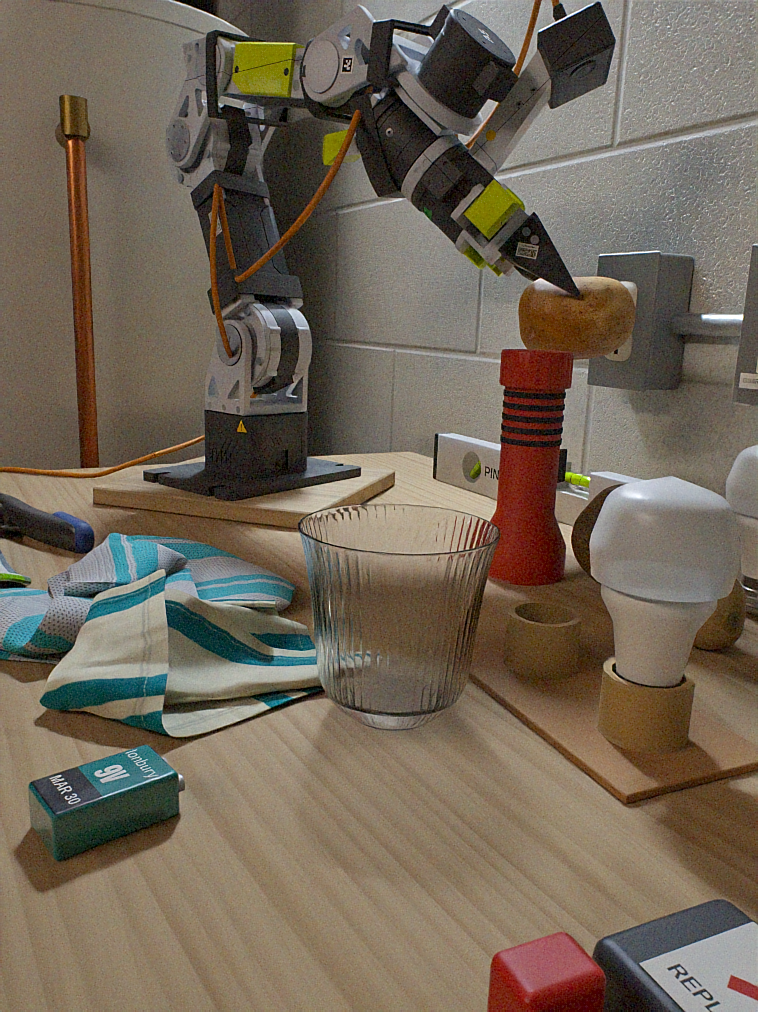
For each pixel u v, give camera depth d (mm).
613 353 724
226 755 333
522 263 563
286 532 676
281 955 231
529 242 559
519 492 560
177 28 987
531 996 163
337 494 749
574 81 598
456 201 596
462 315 1007
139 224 1006
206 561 537
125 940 234
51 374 1011
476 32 559
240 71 694
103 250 994
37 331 998
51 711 364
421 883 262
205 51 711
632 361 707
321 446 1412
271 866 267
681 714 337
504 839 286
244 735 350
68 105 899
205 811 296
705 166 679
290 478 768
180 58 997
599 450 814
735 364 668
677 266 686
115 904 248
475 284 978
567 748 341
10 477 851
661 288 683
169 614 390
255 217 767
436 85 570
